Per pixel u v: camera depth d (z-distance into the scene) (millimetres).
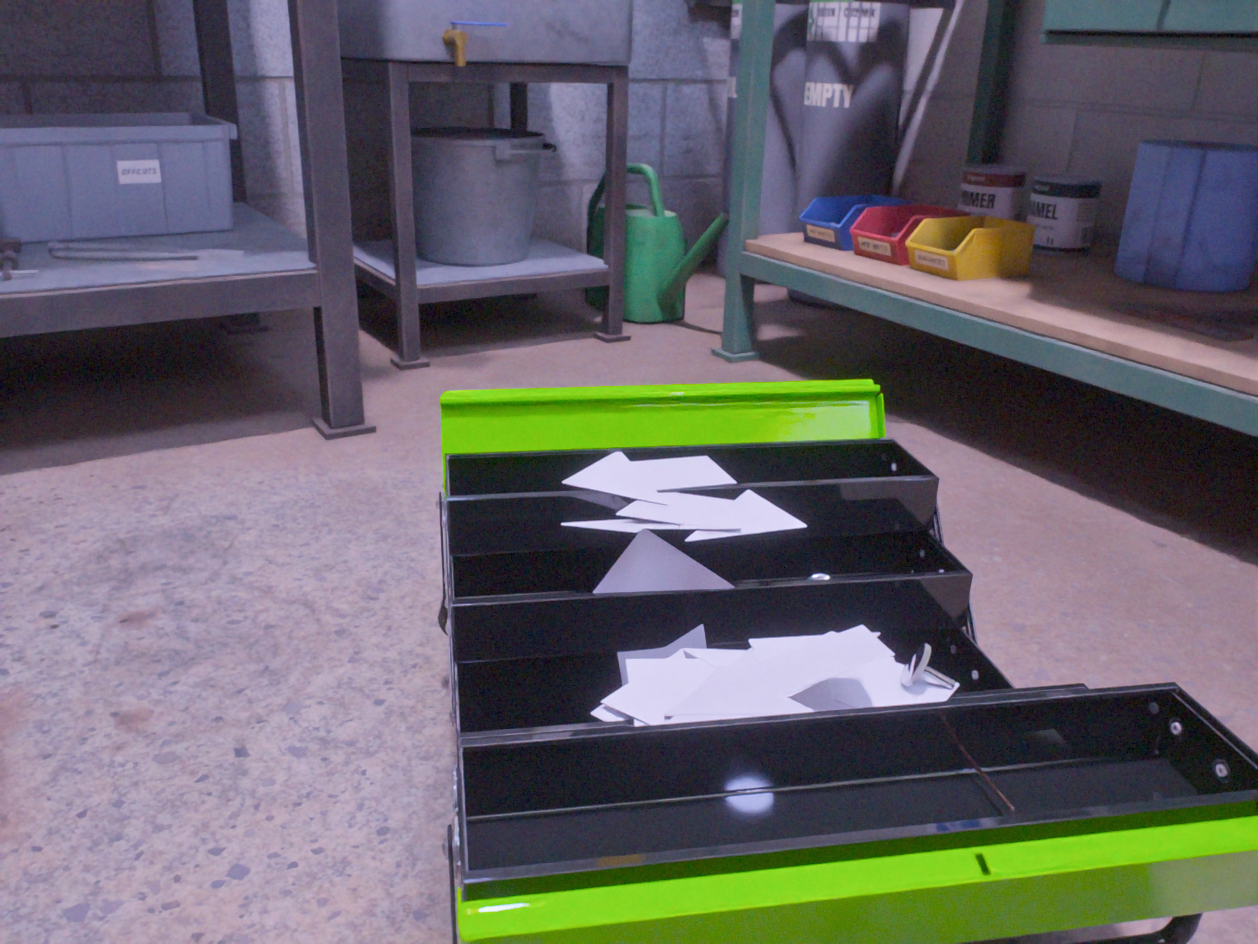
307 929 684
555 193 2476
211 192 1627
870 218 1756
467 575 876
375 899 709
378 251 2070
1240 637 1061
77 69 1910
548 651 800
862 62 2148
